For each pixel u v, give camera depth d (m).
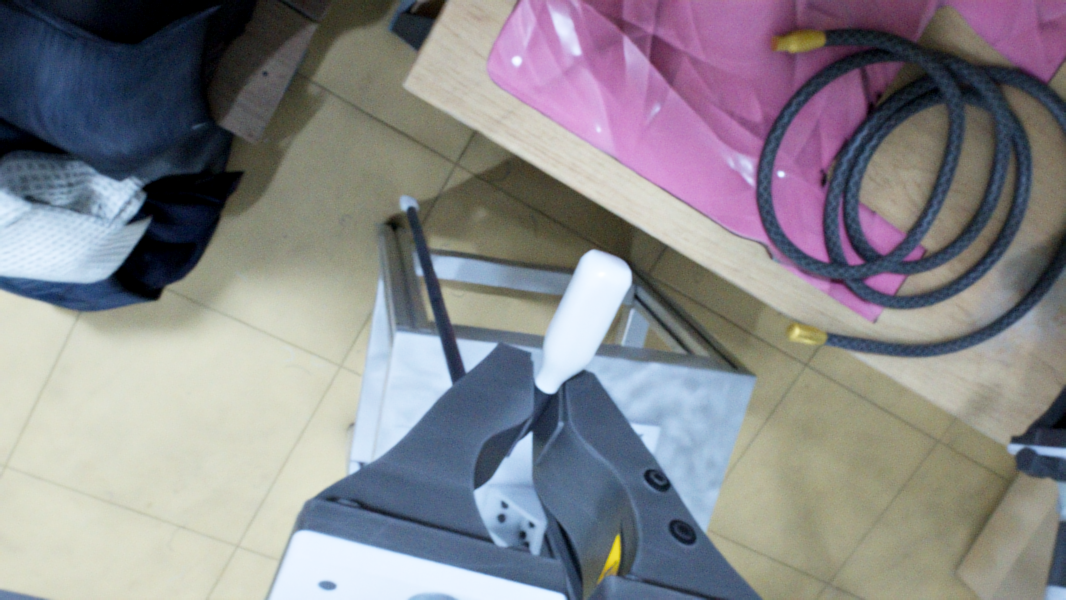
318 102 1.214
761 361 1.541
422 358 0.880
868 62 0.547
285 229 1.270
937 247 0.623
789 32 0.531
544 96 0.520
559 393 0.181
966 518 1.800
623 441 0.173
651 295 1.225
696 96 0.541
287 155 1.231
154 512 1.392
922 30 0.557
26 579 1.386
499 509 0.948
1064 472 0.465
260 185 1.239
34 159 0.630
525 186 1.325
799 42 0.527
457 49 0.499
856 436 1.653
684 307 1.466
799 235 0.594
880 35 0.535
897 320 0.639
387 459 0.142
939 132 0.588
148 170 0.705
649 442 0.968
